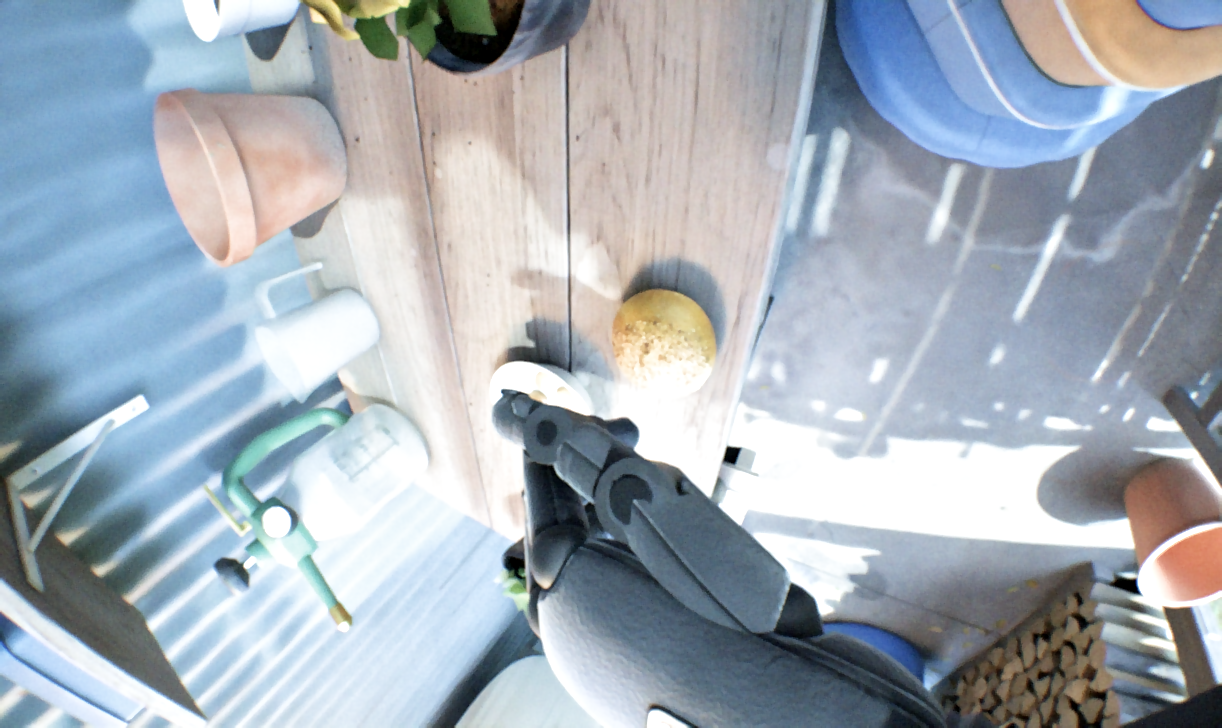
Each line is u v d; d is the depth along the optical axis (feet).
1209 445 1.602
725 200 0.778
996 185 2.251
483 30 0.559
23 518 0.855
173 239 1.317
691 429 1.094
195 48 1.162
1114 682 2.012
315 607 2.326
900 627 4.404
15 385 0.952
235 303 1.554
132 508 1.364
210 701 1.773
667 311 0.870
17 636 0.676
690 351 0.866
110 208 1.100
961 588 3.735
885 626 4.516
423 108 1.008
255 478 1.834
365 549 2.640
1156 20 0.541
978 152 1.883
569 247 1.021
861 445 3.631
